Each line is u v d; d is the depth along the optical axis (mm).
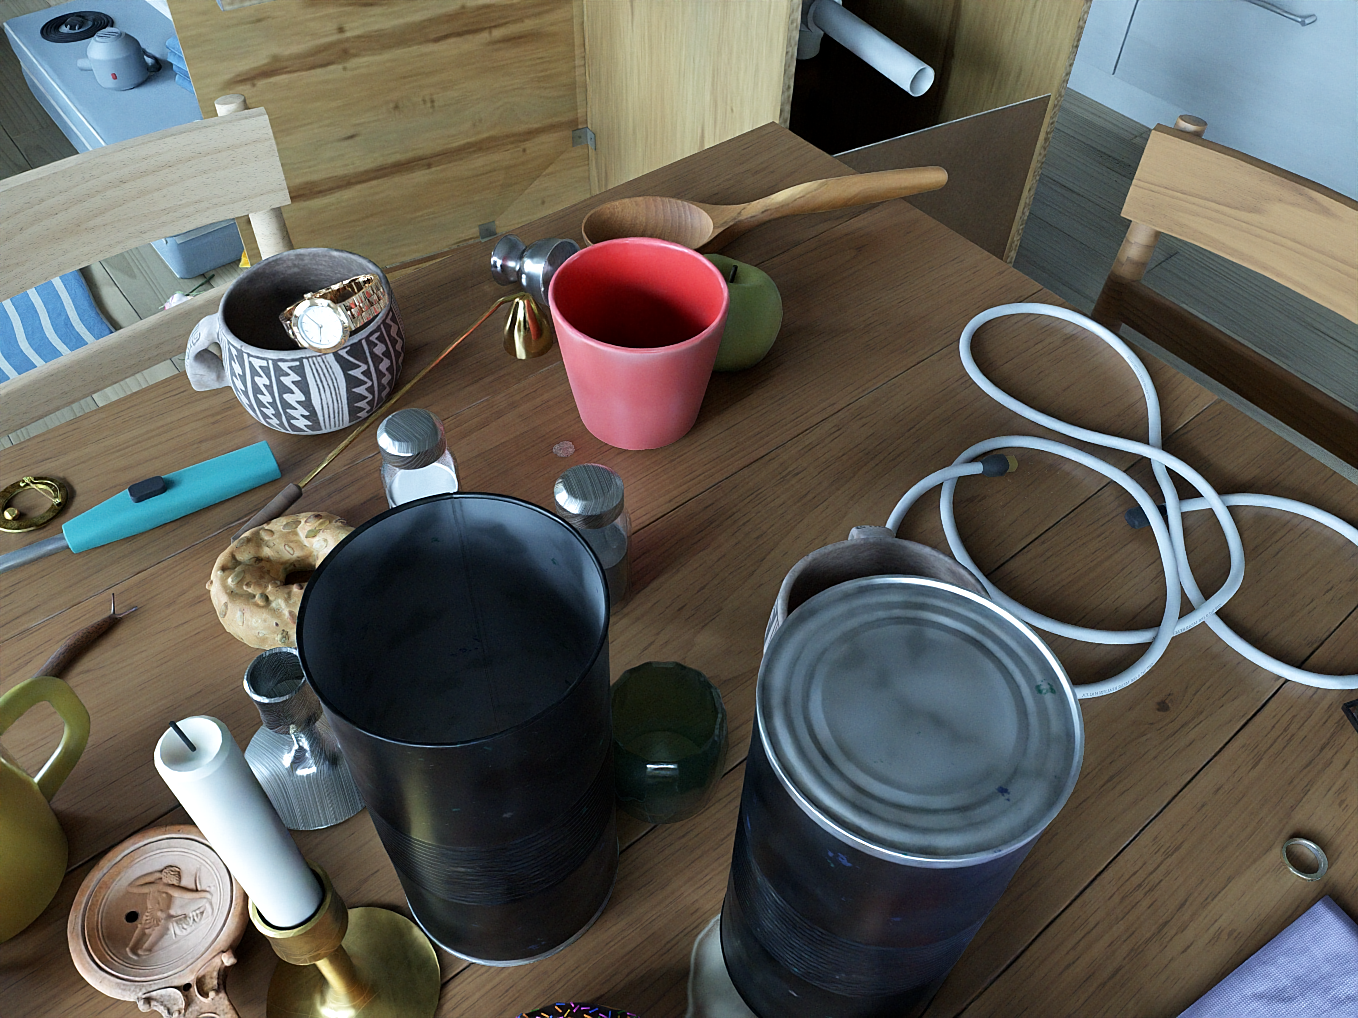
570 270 647
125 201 811
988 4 1573
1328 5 1942
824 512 646
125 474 653
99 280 1962
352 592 383
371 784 357
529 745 334
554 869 410
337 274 694
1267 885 498
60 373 838
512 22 1634
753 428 691
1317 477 675
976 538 635
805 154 911
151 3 2317
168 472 655
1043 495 659
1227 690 569
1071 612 601
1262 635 593
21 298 1911
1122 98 2433
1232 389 902
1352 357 1900
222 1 883
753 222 802
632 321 697
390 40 1559
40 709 545
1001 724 327
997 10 1562
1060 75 1503
